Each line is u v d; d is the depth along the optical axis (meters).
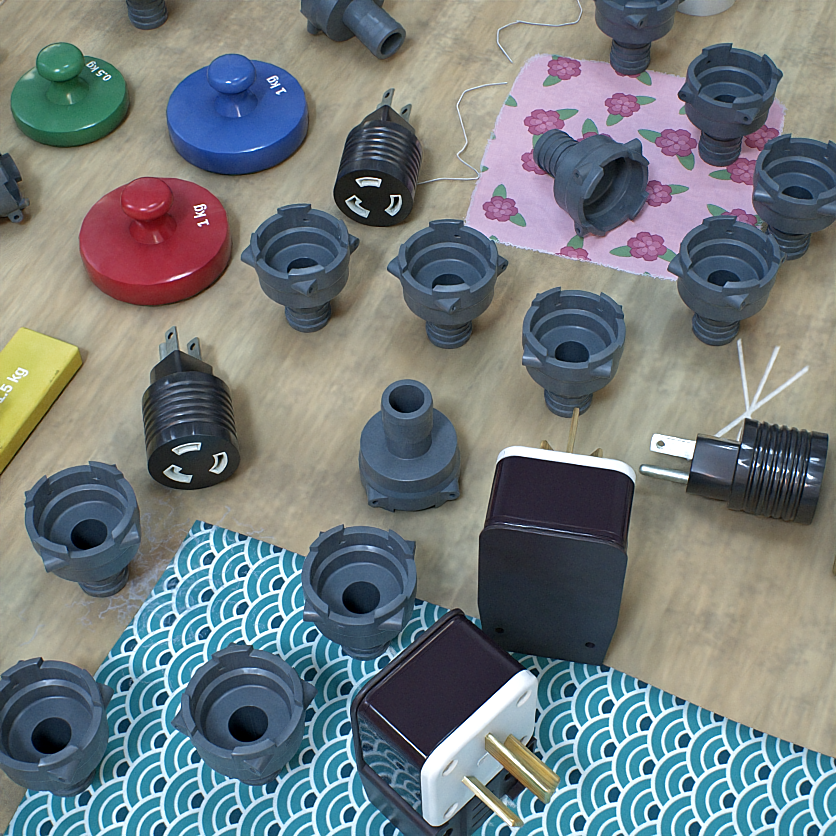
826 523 0.817
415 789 0.647
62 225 0.958
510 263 0.932
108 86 1.009
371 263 0.934
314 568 0.742
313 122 1.009
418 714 0.634
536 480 0.702
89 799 0.733
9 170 0.968
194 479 0.829
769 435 0.794
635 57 1.017
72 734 0.709
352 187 0.928
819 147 0.899
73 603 0.797
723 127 0.933
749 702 0.756
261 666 0.713
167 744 0.749
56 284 0.929
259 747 0.675
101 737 0.694
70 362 0.876
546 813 0.724
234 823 0.724
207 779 0.738
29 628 0.789
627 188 0.946
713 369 0.880
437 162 0.984
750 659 0.770
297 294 0.855
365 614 0.743
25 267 0.938
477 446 0.851
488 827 0.721
